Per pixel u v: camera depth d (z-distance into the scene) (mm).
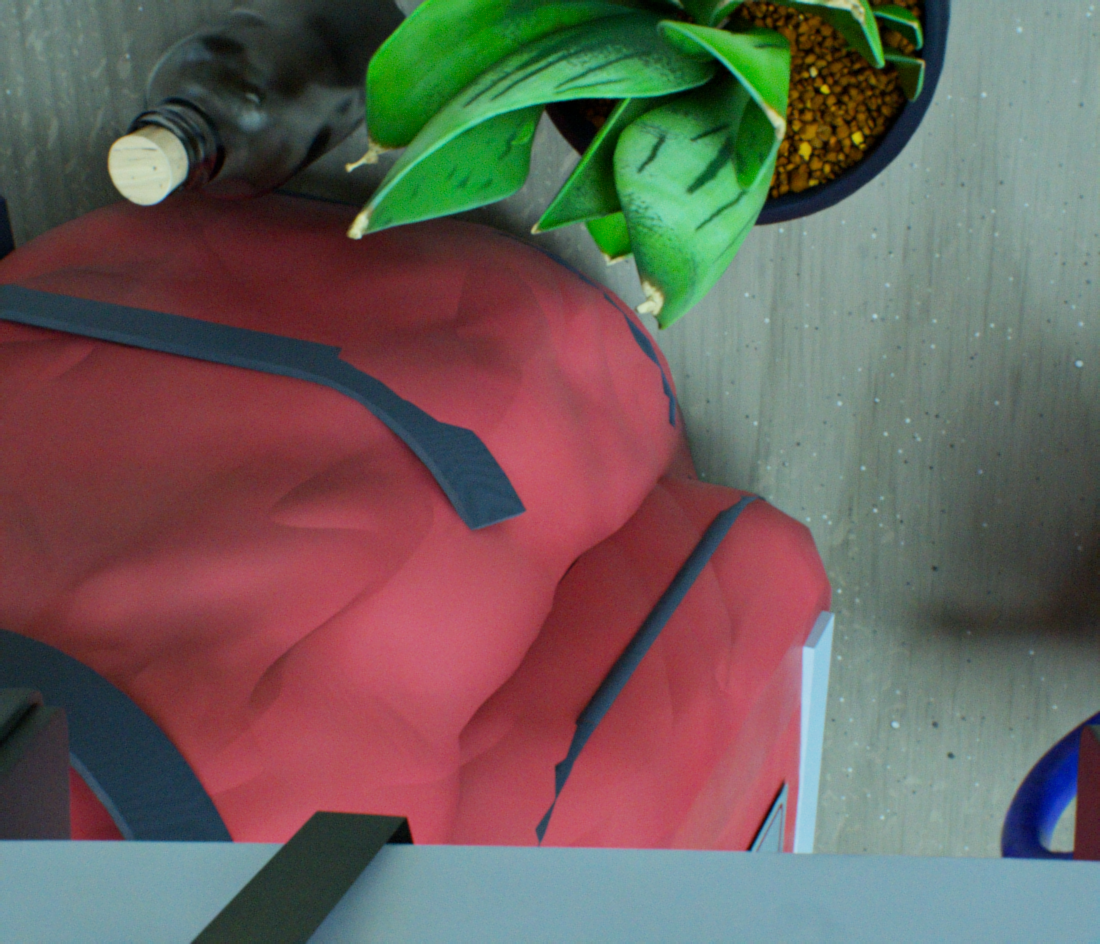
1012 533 564
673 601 474
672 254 368
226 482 431
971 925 100
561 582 480
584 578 482
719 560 493
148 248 531
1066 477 552
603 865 106
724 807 462
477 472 461
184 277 514
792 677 501
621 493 504
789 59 392
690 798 440
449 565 438
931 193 534
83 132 617
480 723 436
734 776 466
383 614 420
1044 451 551
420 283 510
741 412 578
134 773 361
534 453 480
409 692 420
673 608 473
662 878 105
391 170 392
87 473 439
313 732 390
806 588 507
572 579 481
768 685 482
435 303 506
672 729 444
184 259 525
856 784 613
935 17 431
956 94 522
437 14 417
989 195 529
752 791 482
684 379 580
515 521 471
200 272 519
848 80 446
